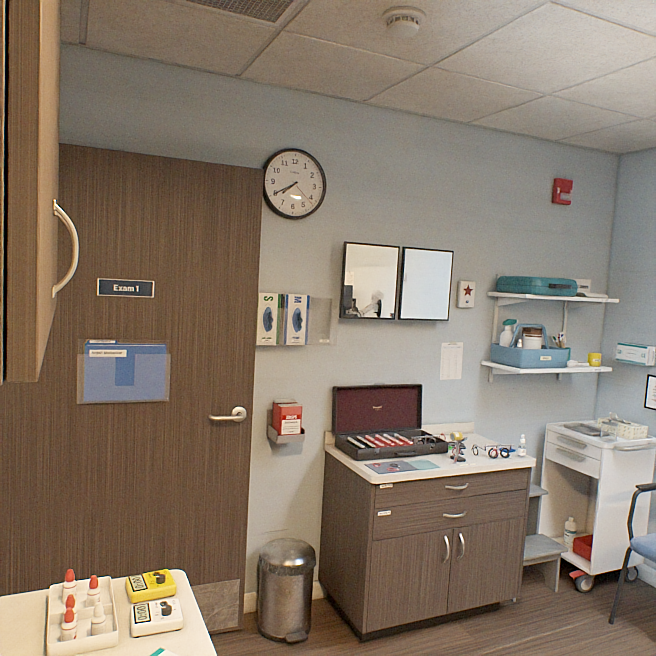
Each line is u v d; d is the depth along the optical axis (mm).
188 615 1173
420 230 2912
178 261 2307
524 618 2803
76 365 2203
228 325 2412
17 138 373
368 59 2175
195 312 2354
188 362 2364
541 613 2855
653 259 3224
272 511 2734
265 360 2641
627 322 3367
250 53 2180
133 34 2064
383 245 2735
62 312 2165
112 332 2240
